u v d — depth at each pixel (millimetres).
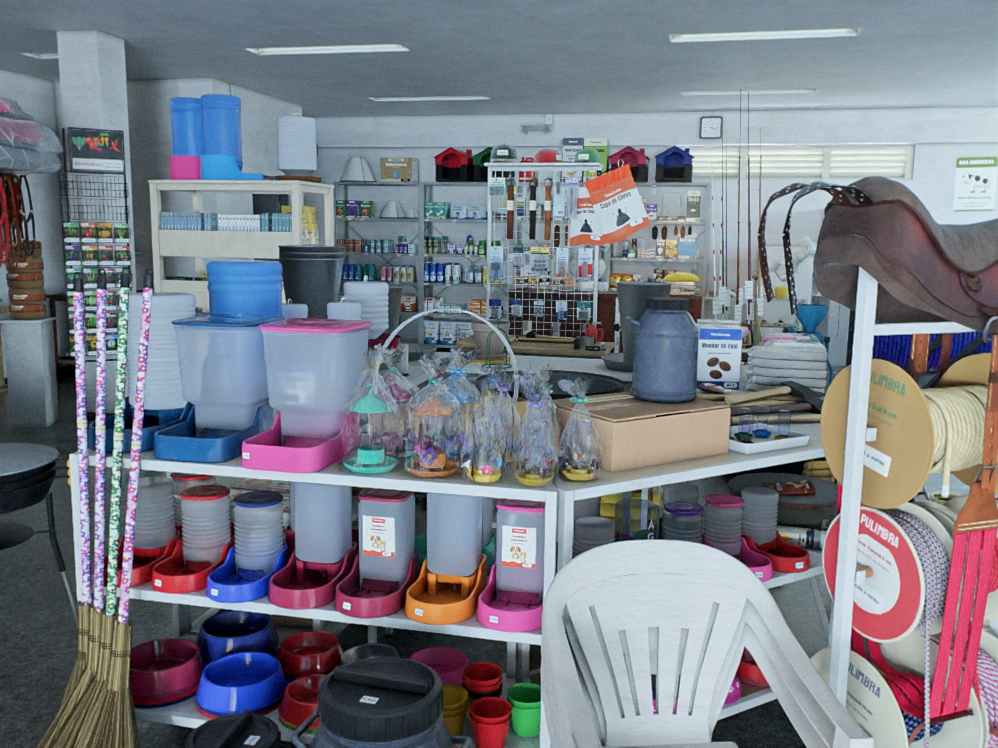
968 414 1804
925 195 10402
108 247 6755
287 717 2374
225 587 2310
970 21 6112
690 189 10969
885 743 1811
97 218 6985
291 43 7116
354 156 11857
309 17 6228
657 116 10837
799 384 3266
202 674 2477
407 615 2243
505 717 2252
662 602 1898
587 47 7094
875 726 1833
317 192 6446
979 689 1847
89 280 6715
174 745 2753
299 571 2439
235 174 6325
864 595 1873
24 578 4031
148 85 9005
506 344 3248
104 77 6873
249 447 2251
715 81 8602
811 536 2763
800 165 10717
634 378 2526
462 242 11698
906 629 1775
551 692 1684
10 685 3100
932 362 4745
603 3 5727
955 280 1686
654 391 2471
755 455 2472
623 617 1886
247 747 1998
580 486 2145
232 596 2311
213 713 2410
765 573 2507
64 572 2861
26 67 8449
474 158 10950
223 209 9155
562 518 2117
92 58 6799
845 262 1708
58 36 6835
